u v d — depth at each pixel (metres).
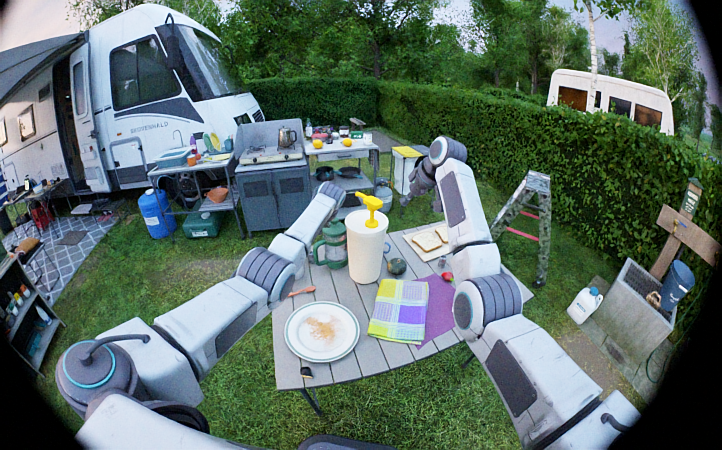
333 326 0.595
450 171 0.414
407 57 9.410
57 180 1.531
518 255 1.667
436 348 0.499
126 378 0.072
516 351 0.151
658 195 0.637
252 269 0.339
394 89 5.445
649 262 0.637
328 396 0.799
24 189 1.098
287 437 0.553
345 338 0.550
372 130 6.530
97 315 0.821
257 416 0.636
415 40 9.232
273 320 0.606
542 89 22.363
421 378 0.858
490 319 0.222
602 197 1.277
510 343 0.165
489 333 0.206
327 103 6.244
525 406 0.096
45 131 1.315
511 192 2.542
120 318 0.913
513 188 2.491
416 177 0.515
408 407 0.707
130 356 0.100
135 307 1.055
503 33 10.361
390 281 0.738
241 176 1.836
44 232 1.307
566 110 1.638
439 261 0.812
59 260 1.066
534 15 15.346
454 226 0.370
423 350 0.500
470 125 3.139
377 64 10.338
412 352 0.499
